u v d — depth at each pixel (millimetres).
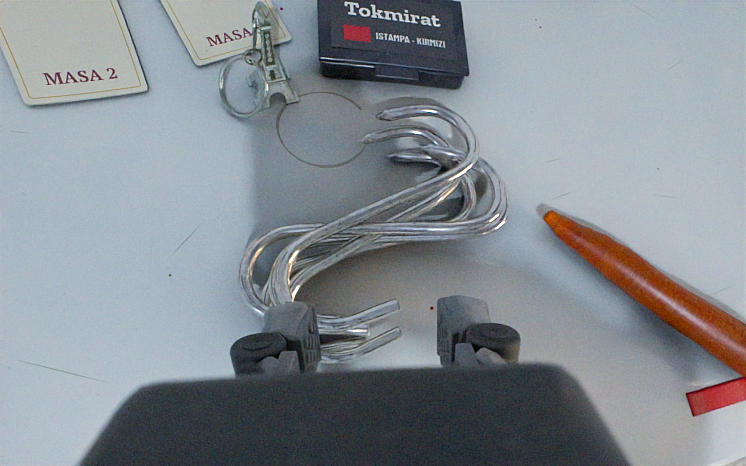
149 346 209
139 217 214
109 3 219
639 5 312
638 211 286
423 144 255
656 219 289
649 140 297
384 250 242
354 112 247
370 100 250
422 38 245
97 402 201
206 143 225
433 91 261
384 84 254
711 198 304
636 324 274
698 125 311
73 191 207
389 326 238
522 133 272
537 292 261
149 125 219
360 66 239
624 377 268
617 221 281
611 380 266
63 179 207
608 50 299
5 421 190
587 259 262
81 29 214
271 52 212
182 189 220
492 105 269
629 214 284
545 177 272
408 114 228
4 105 204
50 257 202
